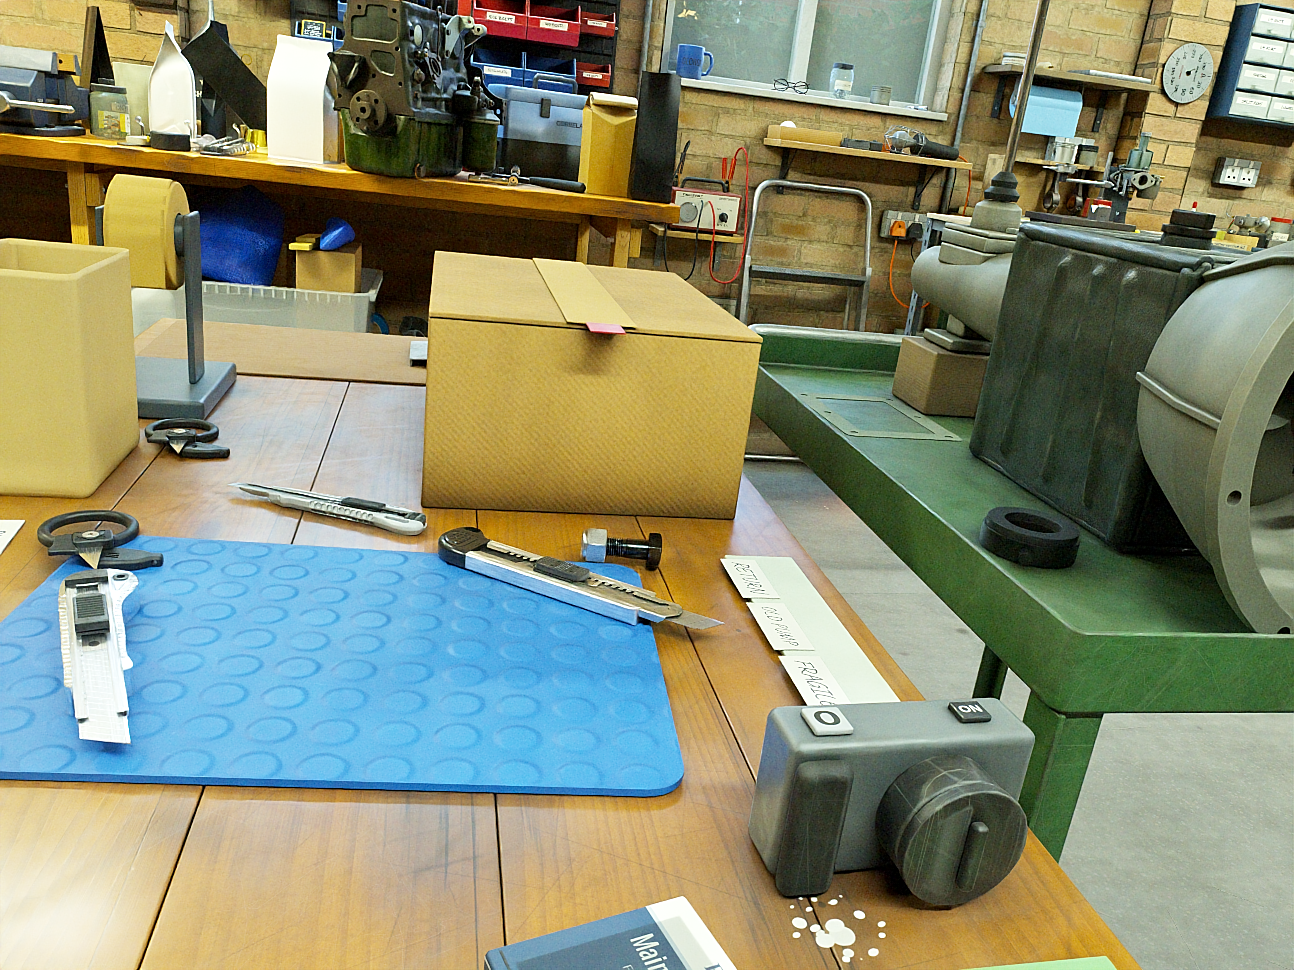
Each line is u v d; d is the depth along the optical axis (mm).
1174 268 711
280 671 505
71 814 399
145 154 2149
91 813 400
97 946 340
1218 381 595
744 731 511
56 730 440
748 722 519
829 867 398
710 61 3159
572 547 707
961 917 402
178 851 387
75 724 446
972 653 2335
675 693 538
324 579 606
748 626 623
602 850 415
